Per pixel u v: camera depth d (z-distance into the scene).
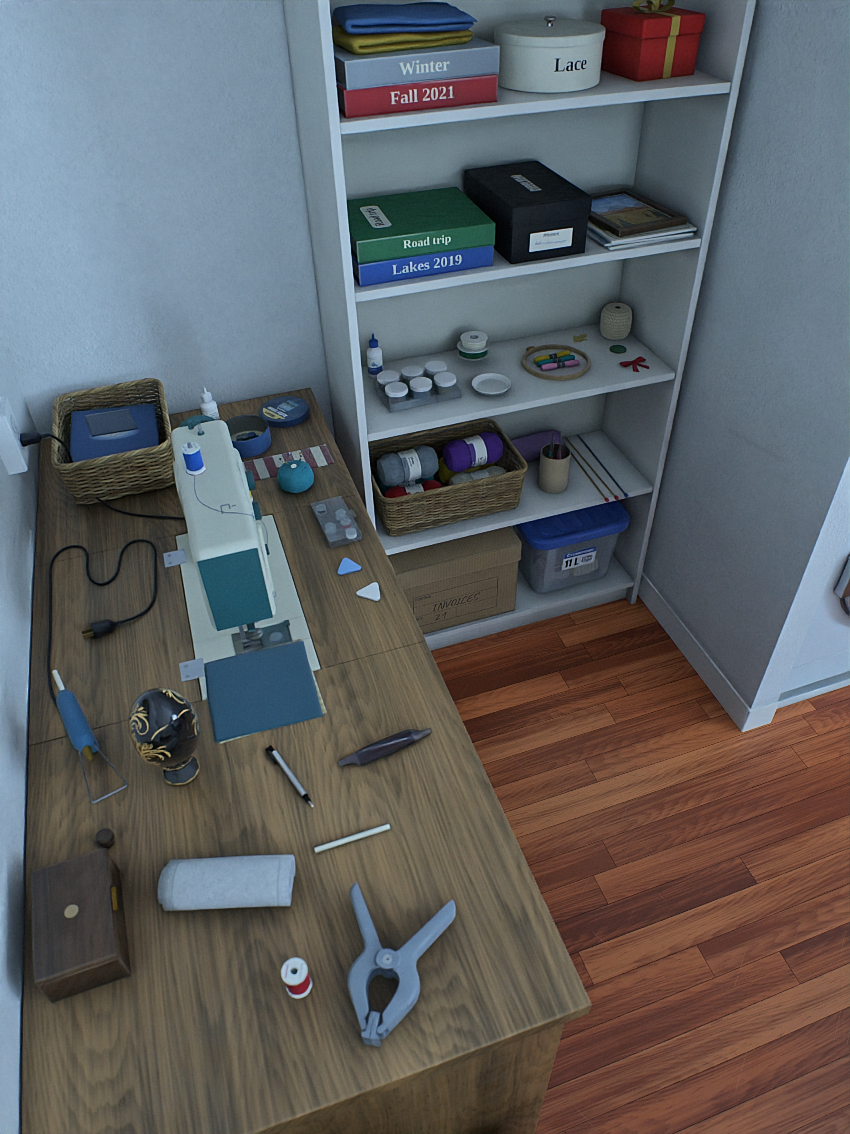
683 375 1.929
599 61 1.434
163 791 1.105
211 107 1.487
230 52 1.440
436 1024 0.879
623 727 2.062
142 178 1.525
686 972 1.614
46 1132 0.808
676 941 1.661
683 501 2.063
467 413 1.760
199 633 1.323
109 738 1.172
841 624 1.970
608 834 1.844
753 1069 1.481
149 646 1.304
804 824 1.847
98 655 1.292
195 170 1.547
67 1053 0.863
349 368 1.623
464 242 1.525
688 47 1.474
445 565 2.044
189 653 1.291
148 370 1.772
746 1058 1.495
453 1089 0.976
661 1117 1.429
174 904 0.952
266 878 0.957
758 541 1.804
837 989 1.580
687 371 1.910
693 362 1.878
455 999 0.898
